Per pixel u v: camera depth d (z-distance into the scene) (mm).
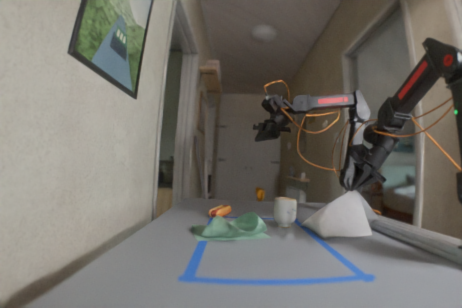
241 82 4440
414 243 492
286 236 614
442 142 880
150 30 990
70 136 530
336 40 2134
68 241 516
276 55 3245
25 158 386
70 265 515
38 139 421
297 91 3719
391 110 597
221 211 798
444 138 869
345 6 1887
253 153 4995
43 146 437
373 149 652
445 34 828
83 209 589
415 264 381
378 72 3418
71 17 477
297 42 2836
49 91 443
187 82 2113
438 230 855
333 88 2231
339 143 2060
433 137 939
